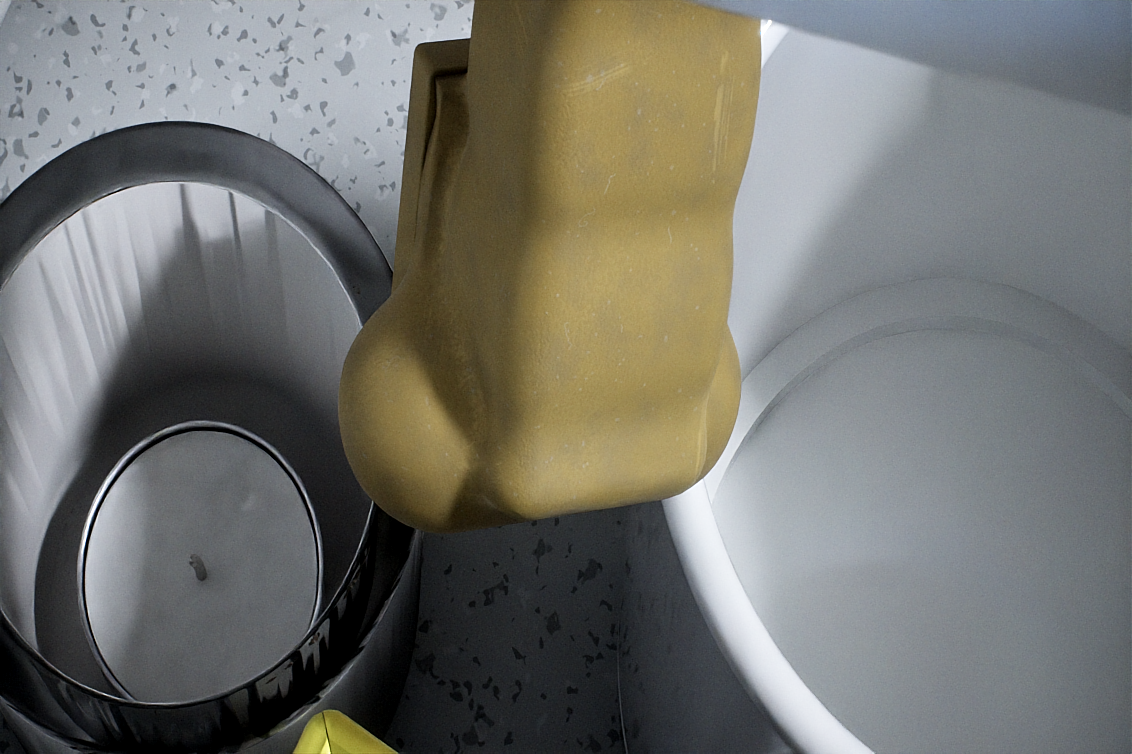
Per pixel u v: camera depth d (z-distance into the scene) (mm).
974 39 157
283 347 534
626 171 372
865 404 559
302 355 532
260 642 533
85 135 581
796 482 556
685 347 386
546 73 366
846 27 159
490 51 376
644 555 464
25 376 514
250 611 534
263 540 537
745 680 426
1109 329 555
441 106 389
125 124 581
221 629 533
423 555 562
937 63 160
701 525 430
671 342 385
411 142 396
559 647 559
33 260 495
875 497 555
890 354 561
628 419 388
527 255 375
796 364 555
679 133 373
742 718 436
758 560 552
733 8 161
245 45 585
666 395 388
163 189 498
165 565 536
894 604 551
